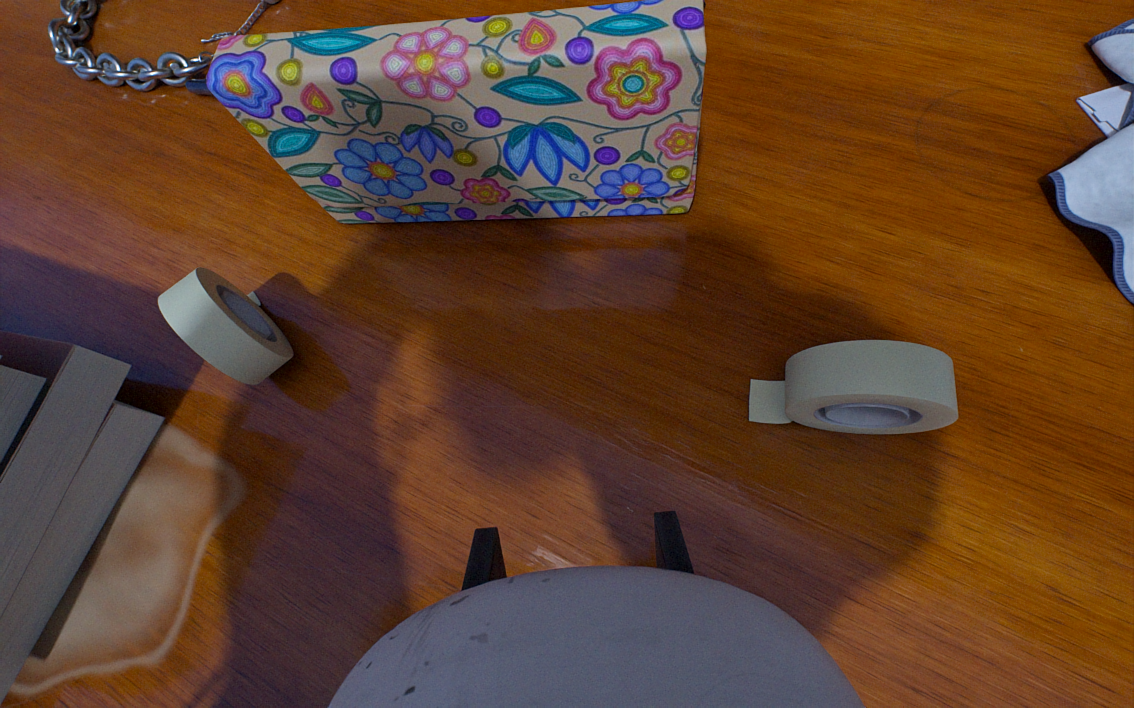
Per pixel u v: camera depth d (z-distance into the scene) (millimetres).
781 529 208
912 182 255
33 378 211
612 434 231
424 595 217
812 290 242
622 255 262
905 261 241
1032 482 203
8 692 225
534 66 182
